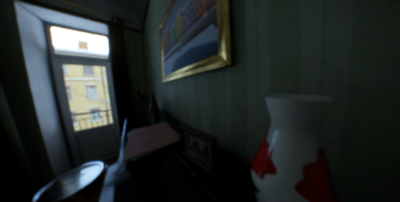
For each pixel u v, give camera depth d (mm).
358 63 135
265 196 132
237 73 317
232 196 204
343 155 155
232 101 345
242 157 331
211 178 253
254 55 266
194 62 494
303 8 176
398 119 114
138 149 362
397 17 107
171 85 813
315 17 165
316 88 176
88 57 1634
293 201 107
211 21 369
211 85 424
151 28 1234
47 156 1159
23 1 985
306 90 188
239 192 212
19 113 1012
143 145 389
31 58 1093
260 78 261
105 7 1444
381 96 122
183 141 355
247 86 294
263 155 152
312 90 181
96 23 1453
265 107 258
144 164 311
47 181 1158
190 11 475
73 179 951
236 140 346
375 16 119
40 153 1120
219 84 386
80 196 865
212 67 381
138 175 268
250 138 301
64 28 1419
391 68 114
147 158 340
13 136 915
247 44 278
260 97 266
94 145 1731
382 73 120
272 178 128
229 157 330
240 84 312
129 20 1595
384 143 123
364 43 129
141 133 501
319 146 110
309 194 101
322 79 168
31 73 1080
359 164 142
